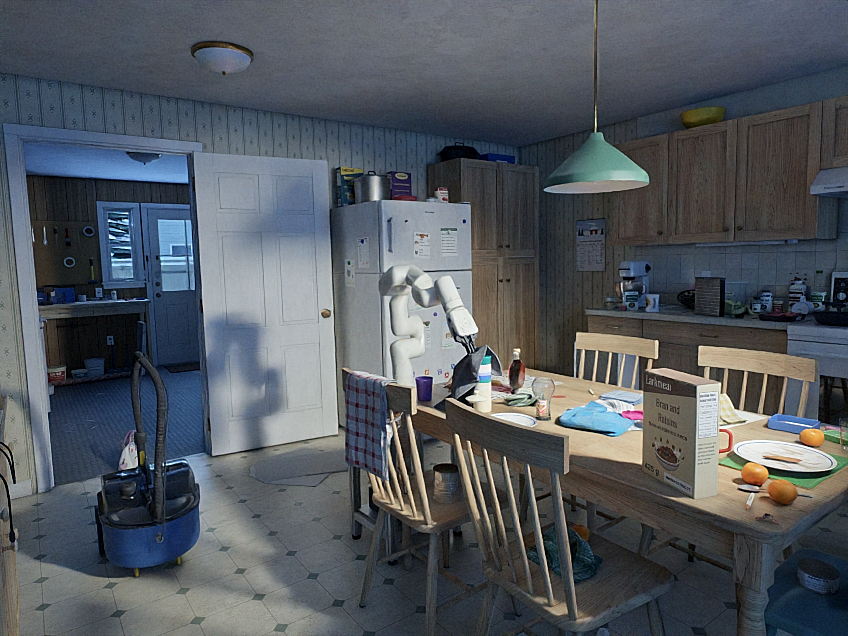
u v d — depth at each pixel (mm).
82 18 2358
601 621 1305
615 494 1438
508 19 2468
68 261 6483
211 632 1949
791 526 1103
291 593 2168
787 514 1152
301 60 2908
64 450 3936
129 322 6921
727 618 1958
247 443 3818
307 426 4013
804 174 3139
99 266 6690
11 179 3029
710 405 1222
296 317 3918
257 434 3846
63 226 6432
